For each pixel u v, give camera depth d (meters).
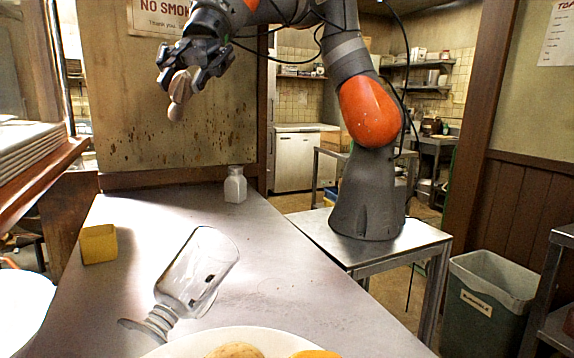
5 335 0.613
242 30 0.901
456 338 1.434
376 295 1.976
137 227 0.653
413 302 1.921
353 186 0.949
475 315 1.331
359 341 0.372
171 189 0.908
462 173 1.621
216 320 0.397
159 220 0.692
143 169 0.883
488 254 1.517
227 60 0.518
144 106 0.843
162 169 0.896
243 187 0.821
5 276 0.799
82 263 0.505
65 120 0.651
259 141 0.995
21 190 0.324
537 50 1.296
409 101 4.435
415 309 1.858
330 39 0.890
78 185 0.930
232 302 0.432
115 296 0.436
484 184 1.549
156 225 0.666
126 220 0.686
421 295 1.992
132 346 0.353
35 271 1.092
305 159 3.835
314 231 0.987
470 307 1.348
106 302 0.423
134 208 0.756
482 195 1.563
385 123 0.833
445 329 1.486
